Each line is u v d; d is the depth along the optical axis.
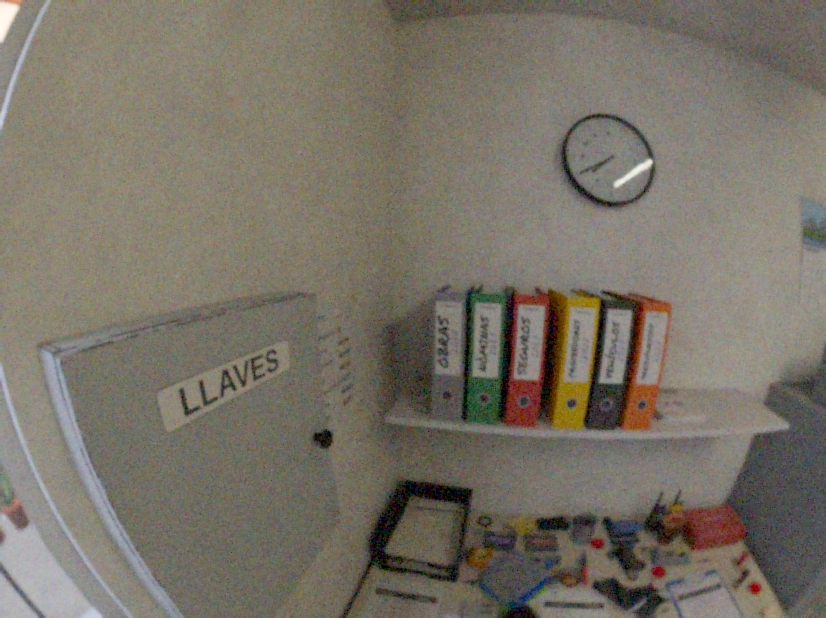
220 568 0.253
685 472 0.929
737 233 0.739
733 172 0.697
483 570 0.849
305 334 0.446
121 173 0.211
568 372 0.689
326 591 0.626
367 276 0.858
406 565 0.880
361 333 0.841
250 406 0.335
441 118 0.908
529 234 0.925
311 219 0.577
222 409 0.291
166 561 0.190
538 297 0.674
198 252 0.335
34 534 0.875
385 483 1.066
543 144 0.856
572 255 0.906
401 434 1.162
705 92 0.655
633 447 0.967
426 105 0.908
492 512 1.136
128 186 0.223
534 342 0.695
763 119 0.598
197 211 0.323
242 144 0.374
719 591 0.527
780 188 0.641
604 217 0.858
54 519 0.166
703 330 0.835
